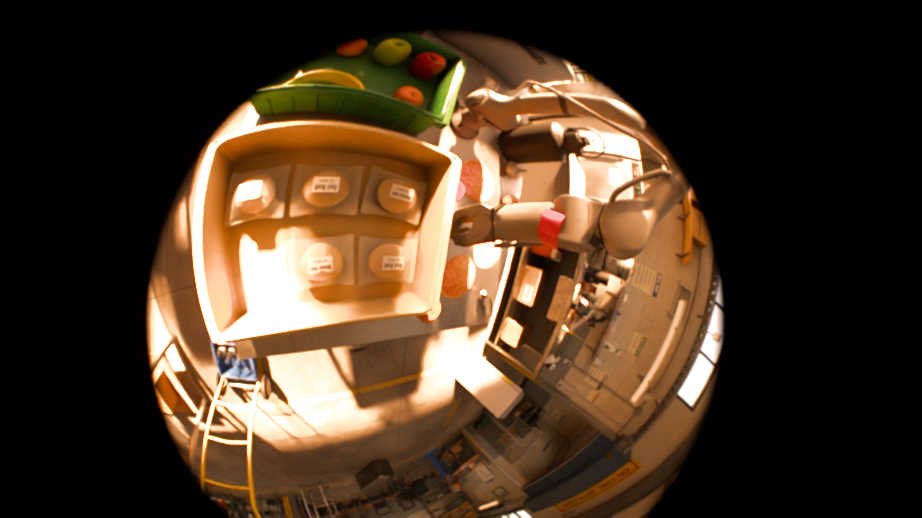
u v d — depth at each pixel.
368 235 0.285
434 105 0.170
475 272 0.503
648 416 0.813
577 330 1.824
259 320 0.187
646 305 0.979
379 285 0.343
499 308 2.292
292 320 0.210
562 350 2.020
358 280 0.313
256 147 0.067
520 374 4.685
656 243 0.709
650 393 0.783
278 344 0.266
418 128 0.198
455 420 3.317
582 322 1.758
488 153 0.330
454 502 3.917
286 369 1.010
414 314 0.322
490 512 3.136
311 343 0.314
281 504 1.275
